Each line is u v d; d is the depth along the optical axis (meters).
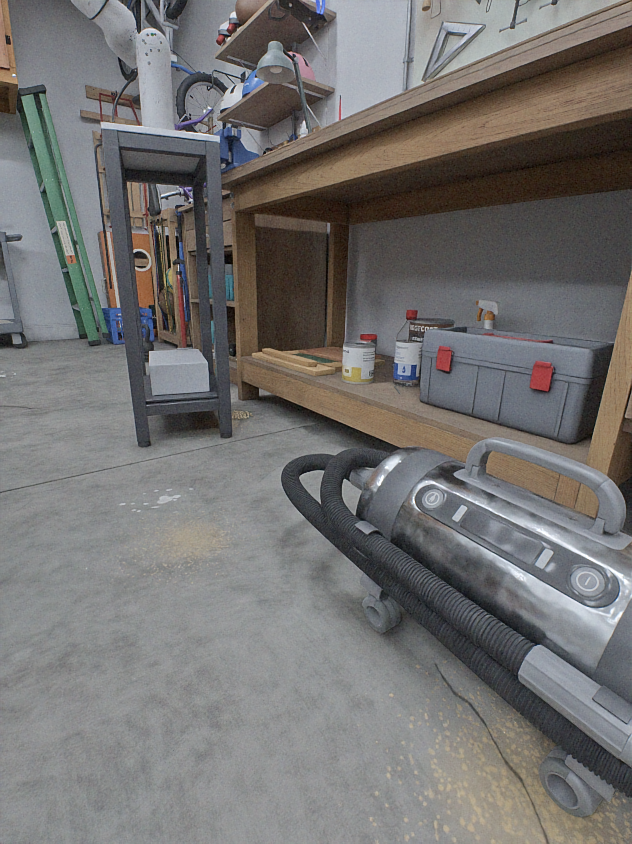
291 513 0.959
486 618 0.428
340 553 0.820
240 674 0.558
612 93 0.605
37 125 2.787
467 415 1.040
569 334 1.288
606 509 0.420
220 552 0.814
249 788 0.427
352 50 1.778
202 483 1.091
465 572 0.480
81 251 3.129
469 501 0.515
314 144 1.096
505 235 1.395
